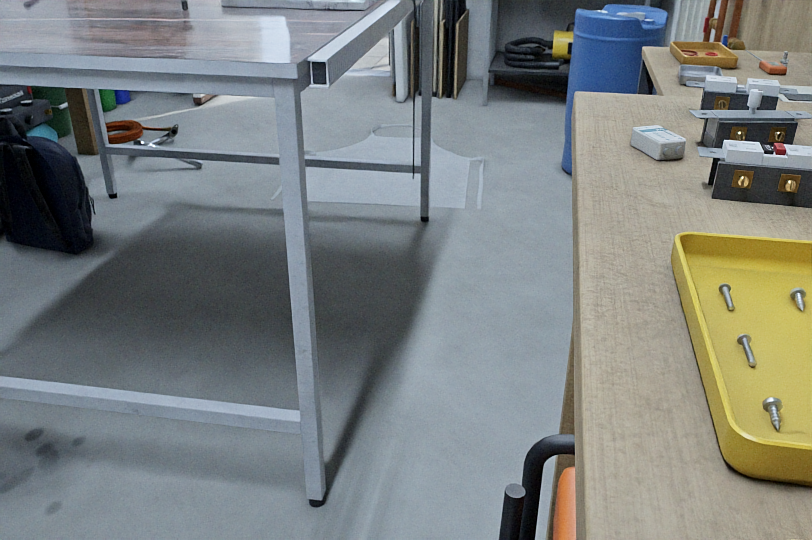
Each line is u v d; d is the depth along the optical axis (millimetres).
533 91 4411
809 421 329
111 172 2892
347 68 1235
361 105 4149
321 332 2070
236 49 1158
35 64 1143
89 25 1347
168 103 4183
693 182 598
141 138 3618
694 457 313
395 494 1525
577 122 746
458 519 1466
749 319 406
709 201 562
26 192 2443
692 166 631
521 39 4164
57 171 2371
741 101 736
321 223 2726
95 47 1171
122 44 1193
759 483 300
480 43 4577
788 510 287
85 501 1508
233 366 1926
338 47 1188
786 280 445
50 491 1532
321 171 3210
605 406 343
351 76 4759
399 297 2244
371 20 1415
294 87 1101
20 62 1146
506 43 4129
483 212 2817
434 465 1601
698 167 629
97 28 1320
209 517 1470
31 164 2380
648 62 1462
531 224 2719
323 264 2436
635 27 2779
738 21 2136
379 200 2921
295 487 1543
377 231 2665
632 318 412
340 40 1239
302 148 1164
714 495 294
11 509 1488
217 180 3115
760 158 549
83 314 2155
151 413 1454
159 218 2765
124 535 1430
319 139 3606
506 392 1829
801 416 332
